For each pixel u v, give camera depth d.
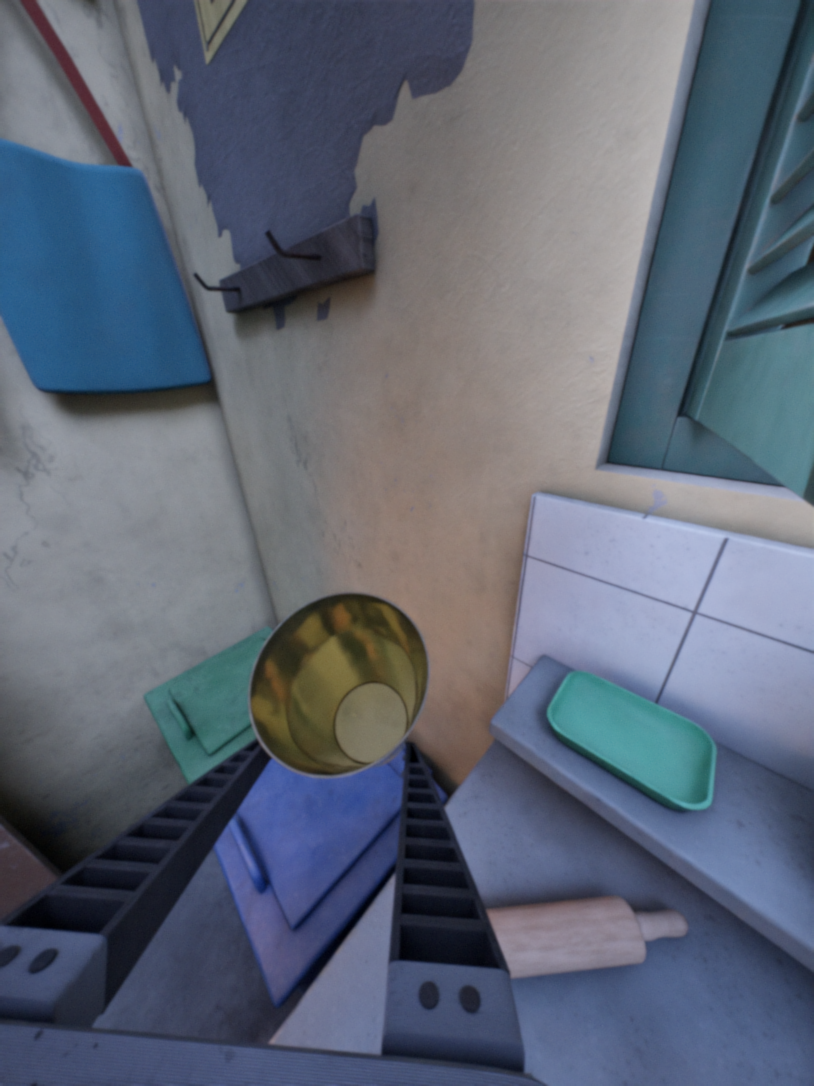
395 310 0.404
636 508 0.303
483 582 0.457
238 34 0.420
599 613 0.343
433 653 0.594
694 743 0.294
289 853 0.564
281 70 0.395
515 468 0.369
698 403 0.248
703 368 0.255
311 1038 0.281
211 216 0.599
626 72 0.221
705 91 0.220
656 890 0.354
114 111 0.614
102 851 0.106
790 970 0.305
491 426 0.371
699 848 0.240
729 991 0.296
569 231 0.268
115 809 0.966
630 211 0.241
